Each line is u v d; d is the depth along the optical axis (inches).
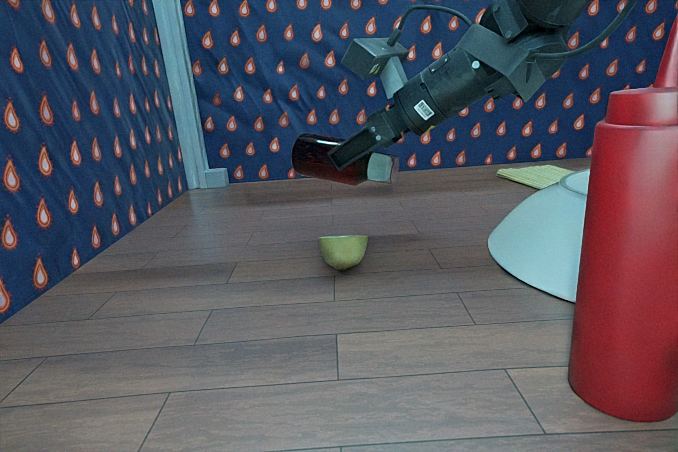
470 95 16.91
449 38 34.71
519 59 15.00
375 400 10.74
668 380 9.24
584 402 10.29
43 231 18.54
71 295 17.90
